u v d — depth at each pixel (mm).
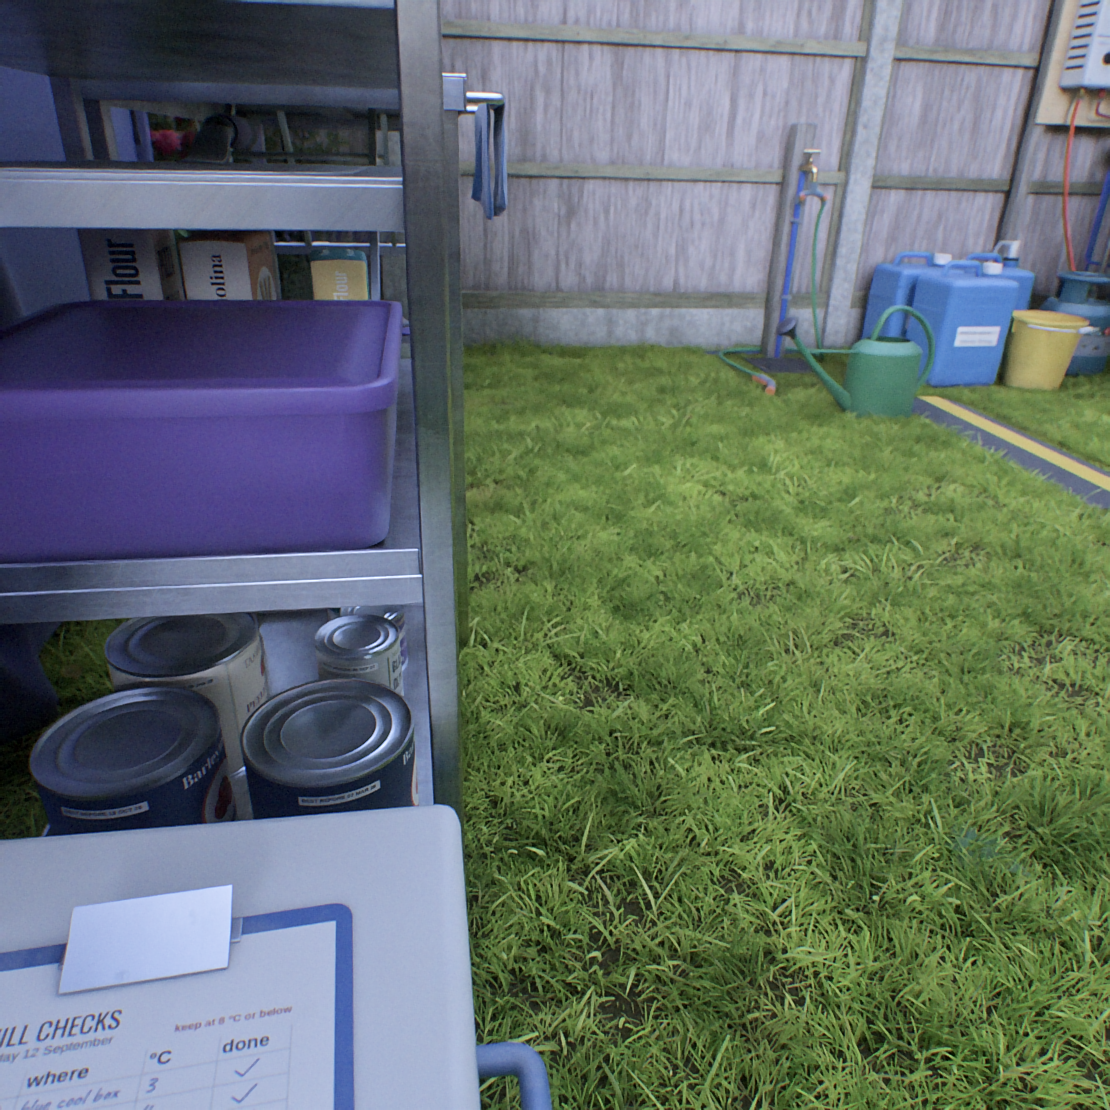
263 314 801
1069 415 2808
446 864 551
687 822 1015
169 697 810
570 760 1131
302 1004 451
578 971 820
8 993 451
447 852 561
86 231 831
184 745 745
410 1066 426
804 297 3607
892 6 3125
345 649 959
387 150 1848
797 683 1299
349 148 3119
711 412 2722
